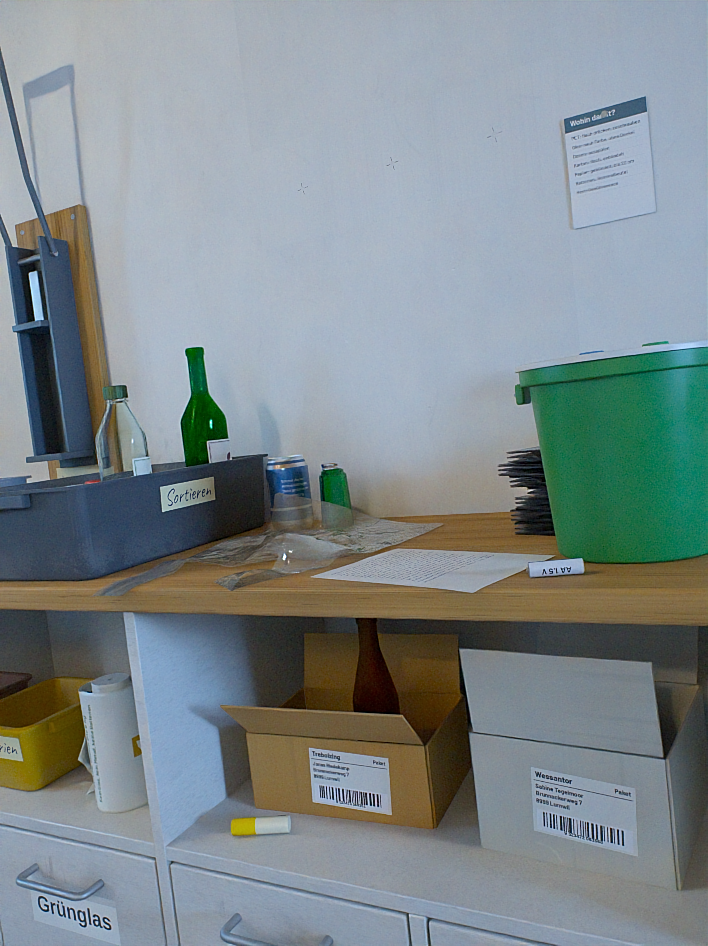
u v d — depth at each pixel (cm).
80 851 100.5
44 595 95.5
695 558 71.3
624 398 69.4
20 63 151.4
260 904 87.4
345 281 123.9
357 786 93.8
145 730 92.8
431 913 77.3
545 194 108.1
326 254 124.9
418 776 90.4
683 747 79.7
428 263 117.1
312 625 126.7
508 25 108.0
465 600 69.8
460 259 114.8
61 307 145.6
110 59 141.0
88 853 99.9
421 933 78.0
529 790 81.7
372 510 126.1
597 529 72.8
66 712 115.9
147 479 105.1
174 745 96.1
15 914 108.3
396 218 118.7
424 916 77.9
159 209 139.5
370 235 121.0
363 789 93.5
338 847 88.9
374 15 116.9
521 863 81.8
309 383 129.0
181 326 140.1
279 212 128.1
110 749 102.7
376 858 85.8
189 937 93.1
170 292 140.4
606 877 77.9
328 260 124.9
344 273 123.8
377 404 123.6
